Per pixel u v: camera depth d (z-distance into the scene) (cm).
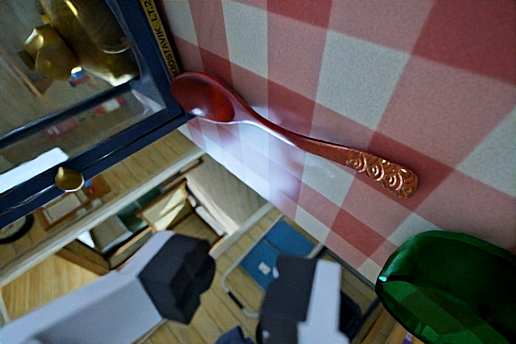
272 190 23.0
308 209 20.2
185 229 461.5
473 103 7.9
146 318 6.0
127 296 5.4
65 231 195.7
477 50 7.1
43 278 278.8
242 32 13.4
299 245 170.7
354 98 10.9
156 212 411.2
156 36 18.2
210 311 157.1
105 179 229.9
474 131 8.3
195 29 16.3
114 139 19.6
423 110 9.1
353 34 9.3
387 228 14.6
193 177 376.6
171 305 5.8
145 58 18.4
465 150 8.9
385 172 11.4
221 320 153.6
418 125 9.6
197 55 18.1
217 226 487.0
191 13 15.6
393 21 8.1
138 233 469.4
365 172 12.4
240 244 184.7
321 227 20.5
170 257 5.9
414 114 9.4
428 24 7.5
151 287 5.6
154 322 6.2
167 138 262.0
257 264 168.3
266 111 16.2
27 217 201.8
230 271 172.5
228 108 18.5
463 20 6.9
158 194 441.5
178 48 19.5
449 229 11.4
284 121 15.5
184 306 5.9
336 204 16.9
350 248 19.1
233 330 127.5
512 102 7.2
